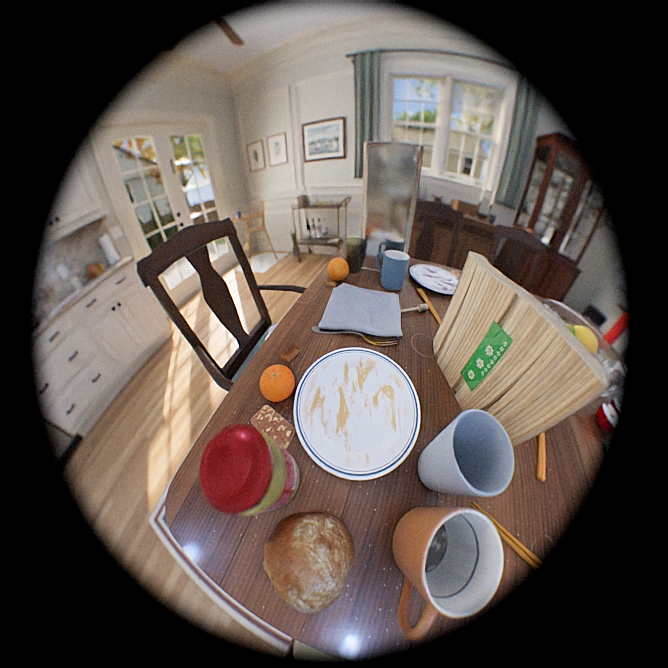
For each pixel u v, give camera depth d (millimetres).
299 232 2777
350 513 155
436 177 1563
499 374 162
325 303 464
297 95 1393
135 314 1061
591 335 145
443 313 419
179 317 424
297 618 69
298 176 2186
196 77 874
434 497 154
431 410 242
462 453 162
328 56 984
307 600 66
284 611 73
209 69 886
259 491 92
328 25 631
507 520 104
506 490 131
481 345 193
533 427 106
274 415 248
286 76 1227
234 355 682
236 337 686
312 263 2595
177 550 372
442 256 1768
